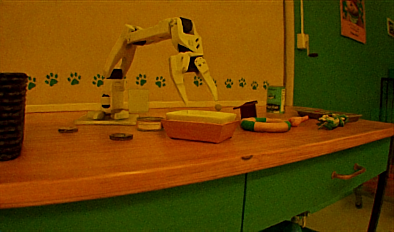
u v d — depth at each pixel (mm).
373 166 840
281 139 598
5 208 296
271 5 1639
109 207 375
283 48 1725
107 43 1152
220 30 1453
